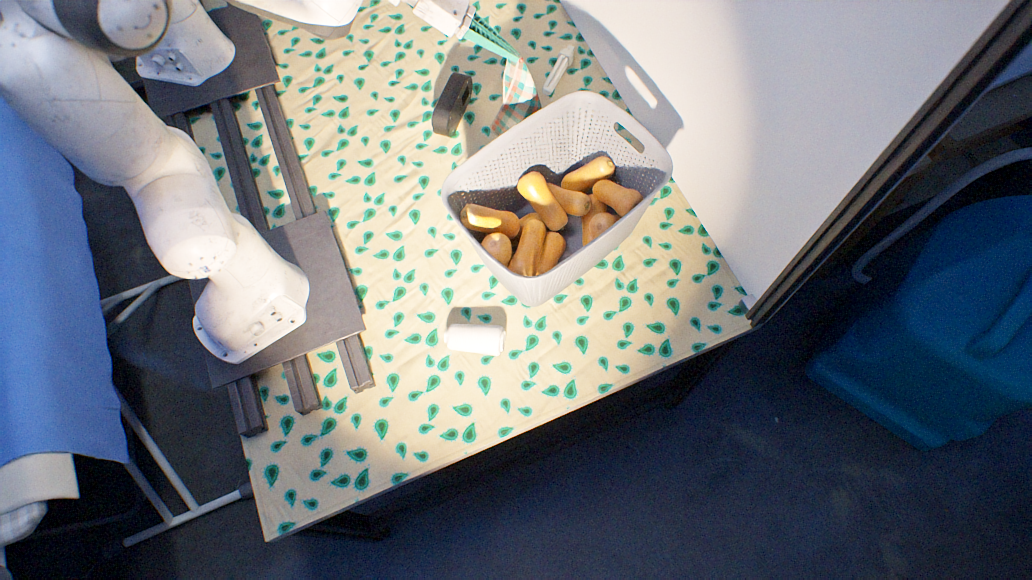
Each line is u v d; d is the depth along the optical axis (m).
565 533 1.730
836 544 1.720
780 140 0.945
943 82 0.617
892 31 0.685
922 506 1.763
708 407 1.881
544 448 1.608
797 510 1.757
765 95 0.938
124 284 2.048
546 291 1.134
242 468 1.801
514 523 1.740
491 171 1.155
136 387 1.901
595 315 1.213
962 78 0.603
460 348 1.145
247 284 1.027
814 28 0.792
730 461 1.814
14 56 0.593
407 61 1.490
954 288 1.422
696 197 1.279
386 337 1.193
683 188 1.320
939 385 1.530
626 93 1.409
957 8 0.605
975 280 1.409
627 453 1.823
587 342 1.190
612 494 1.774
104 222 2.147
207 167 0.891
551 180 1.312
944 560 1.704
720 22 0.974
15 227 1.114
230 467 1.802
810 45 0.810
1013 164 2.265
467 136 1.396
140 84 2.188
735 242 1.197
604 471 1.801
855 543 1.722
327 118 1.416
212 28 1.363
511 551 1.710
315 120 1.414
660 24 1.150
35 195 1.188
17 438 0.941
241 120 1.413
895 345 1.524
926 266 1.469
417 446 1.106
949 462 1.815
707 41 1.028
